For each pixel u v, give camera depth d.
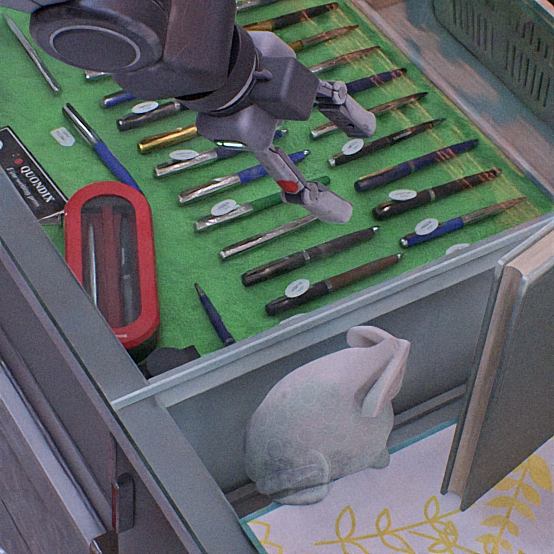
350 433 0.896
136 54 0.633
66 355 1.024
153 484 0.948
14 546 1.421
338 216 0.790
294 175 0.754
